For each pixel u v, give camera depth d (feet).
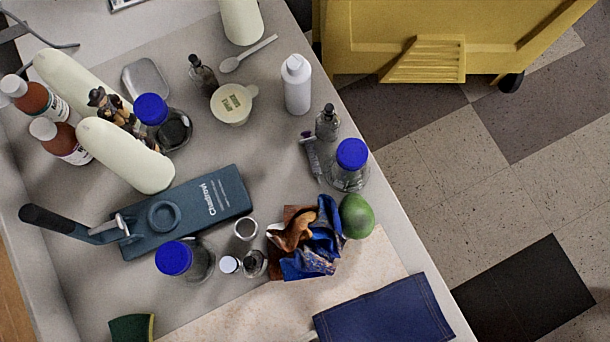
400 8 4.110
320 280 2.493
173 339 2.406
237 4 2.467
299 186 2.629
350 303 2.451
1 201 2.298
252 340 2.410
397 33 4.547
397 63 4.944
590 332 5.247
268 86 2.785
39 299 2.213
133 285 2.478
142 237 2.478
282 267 2.465
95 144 1.854
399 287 2.471
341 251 2.458
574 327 5.259
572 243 5.507
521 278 5.395
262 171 2.649
